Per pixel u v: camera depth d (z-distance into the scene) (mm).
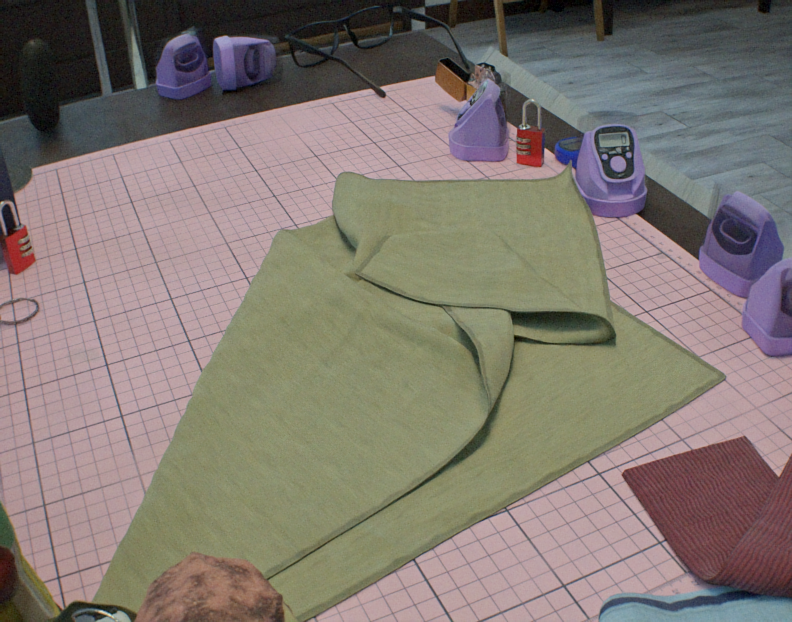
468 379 497
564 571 393
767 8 3908
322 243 619
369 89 853
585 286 568
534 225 633
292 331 531
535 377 500
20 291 589
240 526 416
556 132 768
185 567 166
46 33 3100
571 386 493
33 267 614
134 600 380
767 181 2554
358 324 529
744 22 3797
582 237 618
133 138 792
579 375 500
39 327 554
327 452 455
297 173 713
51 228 659
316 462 449
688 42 3557
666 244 611
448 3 3707
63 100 3269
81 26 3147
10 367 521
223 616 154
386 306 533
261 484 438
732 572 371
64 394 500
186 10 3332
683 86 3156
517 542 408
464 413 476
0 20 2997
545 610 376
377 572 394
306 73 903
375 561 399
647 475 433
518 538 409
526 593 384
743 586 372
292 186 695
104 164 745
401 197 645
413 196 660
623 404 479
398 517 420
